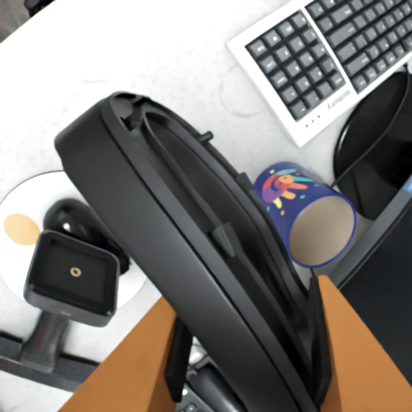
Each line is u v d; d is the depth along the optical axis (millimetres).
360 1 326
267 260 118
